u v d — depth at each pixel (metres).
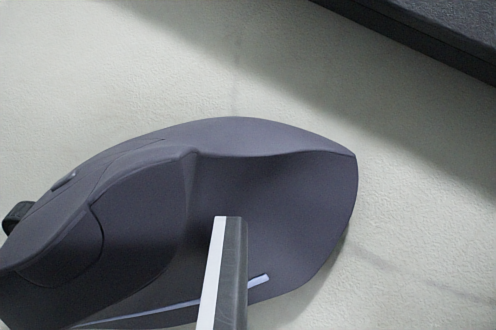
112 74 0.170
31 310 0.104
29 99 0.174
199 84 0.163
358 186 0.148
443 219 0.142
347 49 0.155
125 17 0.172
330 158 0.136
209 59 0.164
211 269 0.098
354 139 0.151
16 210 0.119
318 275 0.147
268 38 0.161
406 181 0.146
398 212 0.145
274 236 0.136
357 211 0.147
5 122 0.175
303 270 0.139
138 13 0.171
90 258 0.091
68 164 0.168
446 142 0.145
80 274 0.094
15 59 0.178
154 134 0.123
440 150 0.145
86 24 0.175
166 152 0.083
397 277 0.142
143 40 0.169
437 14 0.124
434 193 0.144
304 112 0.155
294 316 0.146
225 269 0.098
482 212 0.141
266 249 0.137
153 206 0.086
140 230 0.089
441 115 0.147
